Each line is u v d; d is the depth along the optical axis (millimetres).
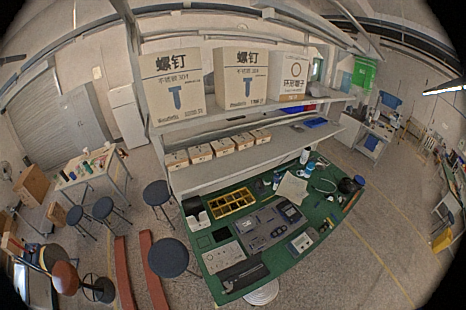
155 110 347
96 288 633
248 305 830
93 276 817
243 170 624
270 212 875
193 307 813
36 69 885
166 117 371
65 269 416
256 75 412
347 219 1408
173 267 768
